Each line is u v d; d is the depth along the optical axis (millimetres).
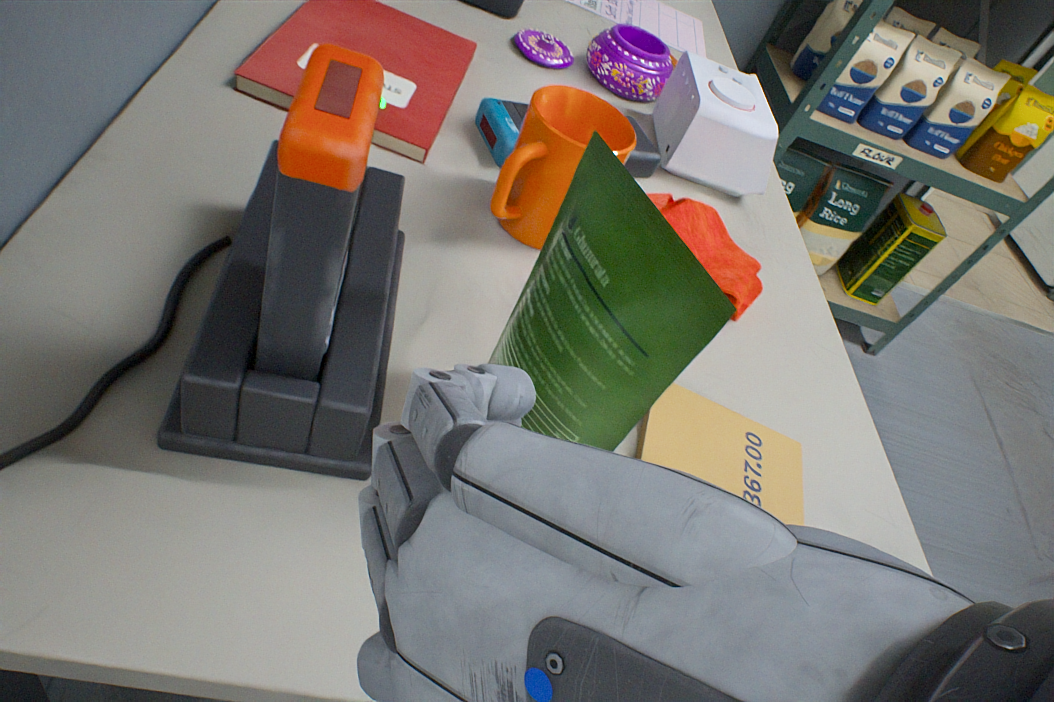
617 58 731
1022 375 2223
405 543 117
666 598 92
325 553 321
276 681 280
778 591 86
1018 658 67
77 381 333
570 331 322
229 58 549
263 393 298
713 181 669
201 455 328
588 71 770
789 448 465
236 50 559
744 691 82
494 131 576
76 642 265
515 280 495
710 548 91
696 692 83
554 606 98
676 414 448
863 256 1866
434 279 466
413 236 487
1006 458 1888
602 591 97
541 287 342
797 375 539
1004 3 1638
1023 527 1718
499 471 107
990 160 1583
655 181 661
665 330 286
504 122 577
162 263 396
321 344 301
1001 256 2811
